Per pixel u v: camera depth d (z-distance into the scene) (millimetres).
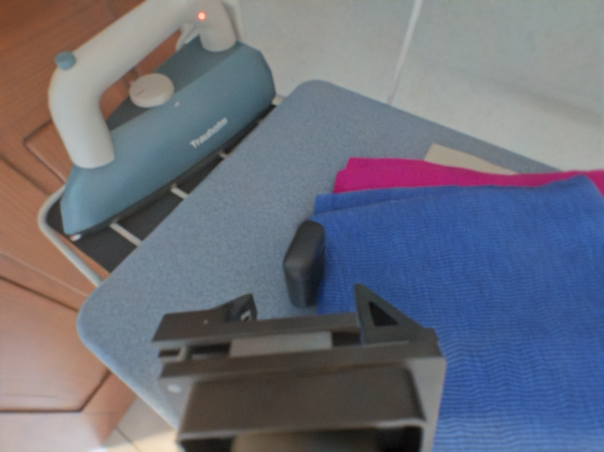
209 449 130
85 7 429
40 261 529
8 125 420
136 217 336
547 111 344
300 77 507
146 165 311
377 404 103
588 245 232
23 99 413
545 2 281
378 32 384
